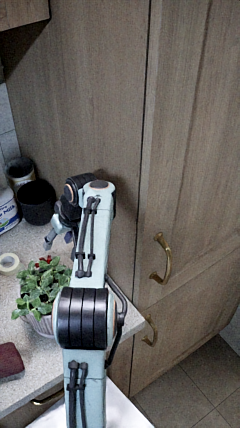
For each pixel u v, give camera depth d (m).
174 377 1.642
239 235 0.973
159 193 0.612
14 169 1.052
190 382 1.627
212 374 1.651
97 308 0.395
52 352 0.790
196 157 0.619
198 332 1.393
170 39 0.418
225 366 1.676
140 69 0.459
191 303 1.099
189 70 0.470
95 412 0.419
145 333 1.020
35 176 1.093
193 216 0.742
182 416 1.531
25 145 1.042
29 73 0.778
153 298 0.887
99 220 0.521
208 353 1.717
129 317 0.849
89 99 0.607
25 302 0.708
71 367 0.398
